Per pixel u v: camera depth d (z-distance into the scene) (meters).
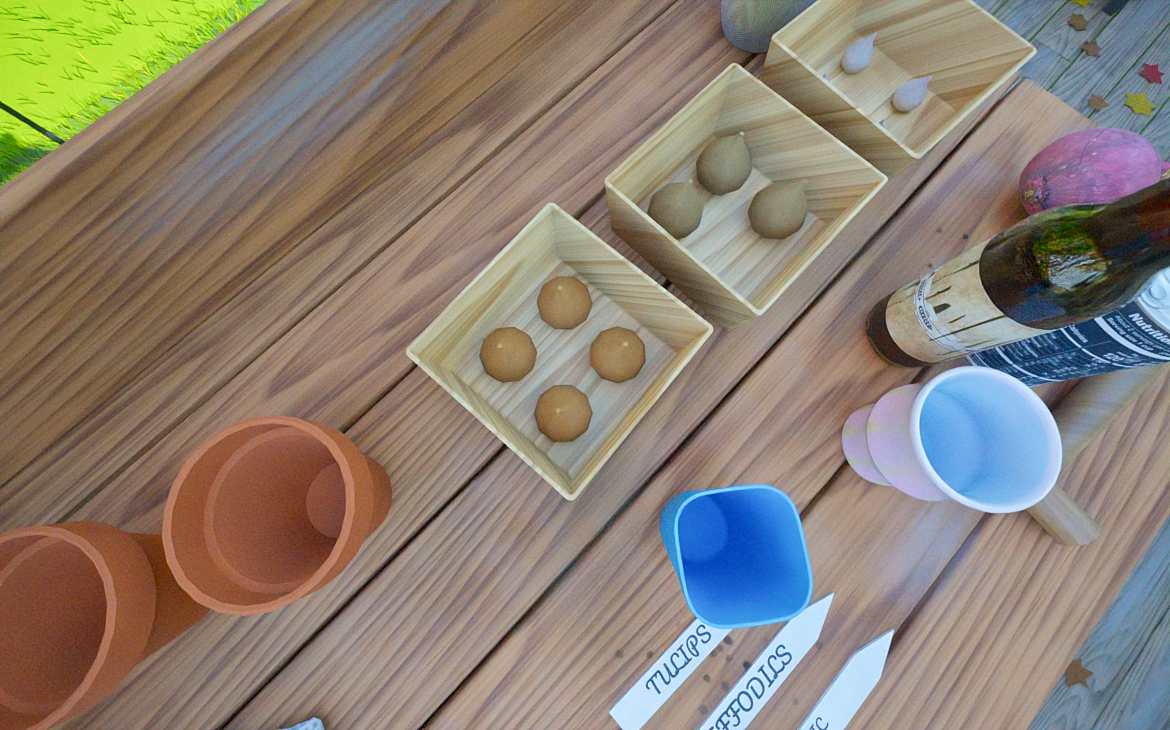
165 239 0.287
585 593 0.310
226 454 0.257
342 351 0.349
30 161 1.419
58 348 0.286
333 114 0.310
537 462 0.276
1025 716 0.292
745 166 0.343
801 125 0.325
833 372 0.344
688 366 0.345
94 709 0.295
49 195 0.229
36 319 0.265
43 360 0.284
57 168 0.226
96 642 0.277
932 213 0.374
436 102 0.368
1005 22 1.531
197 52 0.242
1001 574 0.312
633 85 0.403
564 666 0.300
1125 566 0.312
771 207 0.332
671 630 0.304
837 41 0.410
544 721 0.293
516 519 0.321
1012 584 0.310
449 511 0.322
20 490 0.326
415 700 0.296
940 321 0.277
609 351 0.306
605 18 0.420
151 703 0.296
